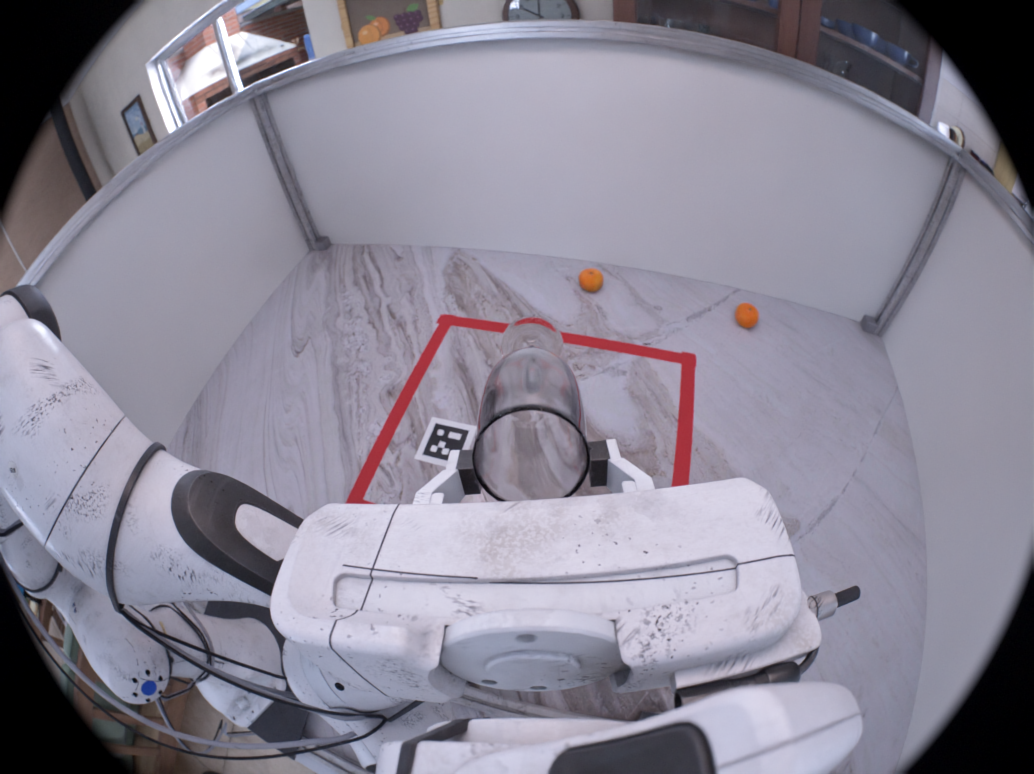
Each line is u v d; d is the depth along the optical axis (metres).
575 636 0.100
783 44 0.583
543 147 0.828
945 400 0.536
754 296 0.955
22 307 0.117
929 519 0.519
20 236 1.118
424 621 0.114
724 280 0.970
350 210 1.117
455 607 0.122
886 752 0.266
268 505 0.204
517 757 0.053
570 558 0.132
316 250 1.241
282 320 1.043
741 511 0.136
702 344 0.869
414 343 0.935
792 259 0.839
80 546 0.103
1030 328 0.248
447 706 0.301
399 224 1.125
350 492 0.724
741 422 0.745
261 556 0.173
